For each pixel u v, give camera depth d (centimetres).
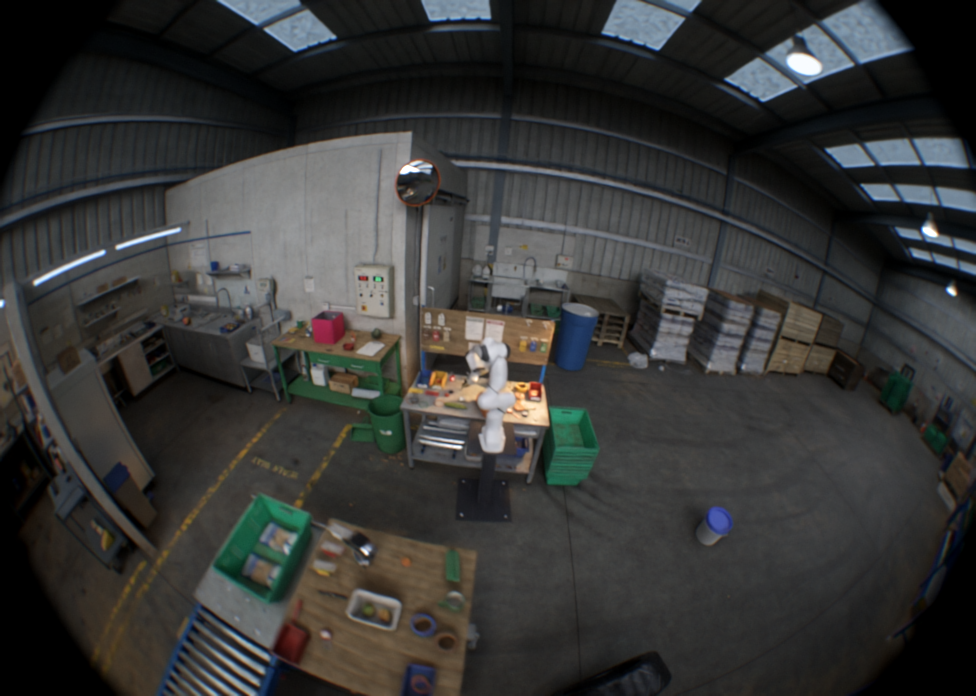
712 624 111.9
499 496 245.2
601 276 645.7
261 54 257.2
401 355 344.6
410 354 362.3
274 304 323.4
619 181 554.7
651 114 474.5
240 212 274.8
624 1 184.7
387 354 310.7
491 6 244.7
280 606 83.9
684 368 519.4
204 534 135.3
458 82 482.3
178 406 254.0
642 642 115.6
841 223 456.9
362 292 298.0
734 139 455.4
